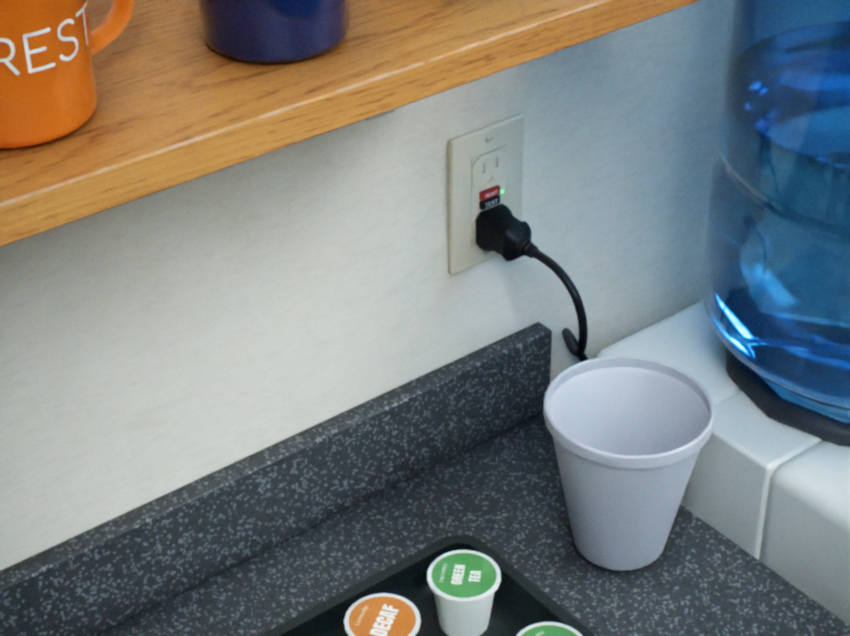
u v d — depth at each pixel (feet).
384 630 3.492
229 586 3.838
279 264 3.626
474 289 4.081
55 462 3.476
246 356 3.689
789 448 3.943
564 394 3.822
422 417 4.084
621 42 4.014
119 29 2.631
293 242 3.623
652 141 4.264
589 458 3.591
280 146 2.615
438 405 4.103
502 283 4.139
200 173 2.538
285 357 3.769
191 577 3.814
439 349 4.100
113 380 3.475
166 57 2.750
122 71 2.705
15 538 3.501
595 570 3.873
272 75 2.688
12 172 2.414
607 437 3.944
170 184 2.511
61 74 2.437
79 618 3.645
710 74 4.291
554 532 3.987
